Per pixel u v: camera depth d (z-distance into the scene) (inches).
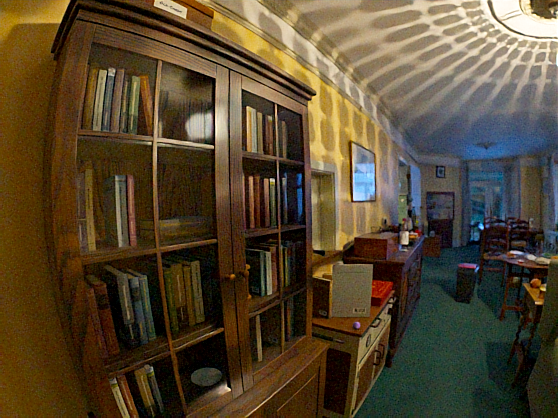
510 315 86.24
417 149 226.07
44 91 19.70
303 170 40.36
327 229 76.77
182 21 20.05
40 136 20.31
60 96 13.84
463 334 82.12
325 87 71.46
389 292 63.18
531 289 50.35
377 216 113.63
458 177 249.02
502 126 126.64
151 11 17.37
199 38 22.57
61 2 17.68
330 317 51.74
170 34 20.39
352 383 45.39
